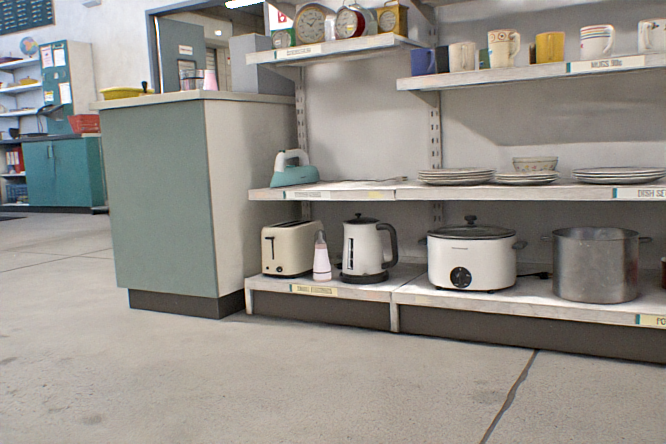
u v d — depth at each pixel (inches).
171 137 86.82
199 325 85.95
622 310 63.07
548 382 60.11
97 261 142.37
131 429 54.36
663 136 75.15
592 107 78.76
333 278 85.69
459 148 88.54
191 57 268.65
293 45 86.02
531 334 69.32
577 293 67.04
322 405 57.50
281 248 86.33
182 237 88.62
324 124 99.37
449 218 90.90
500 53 70.37
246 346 75.80
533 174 74.85
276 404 58.23
